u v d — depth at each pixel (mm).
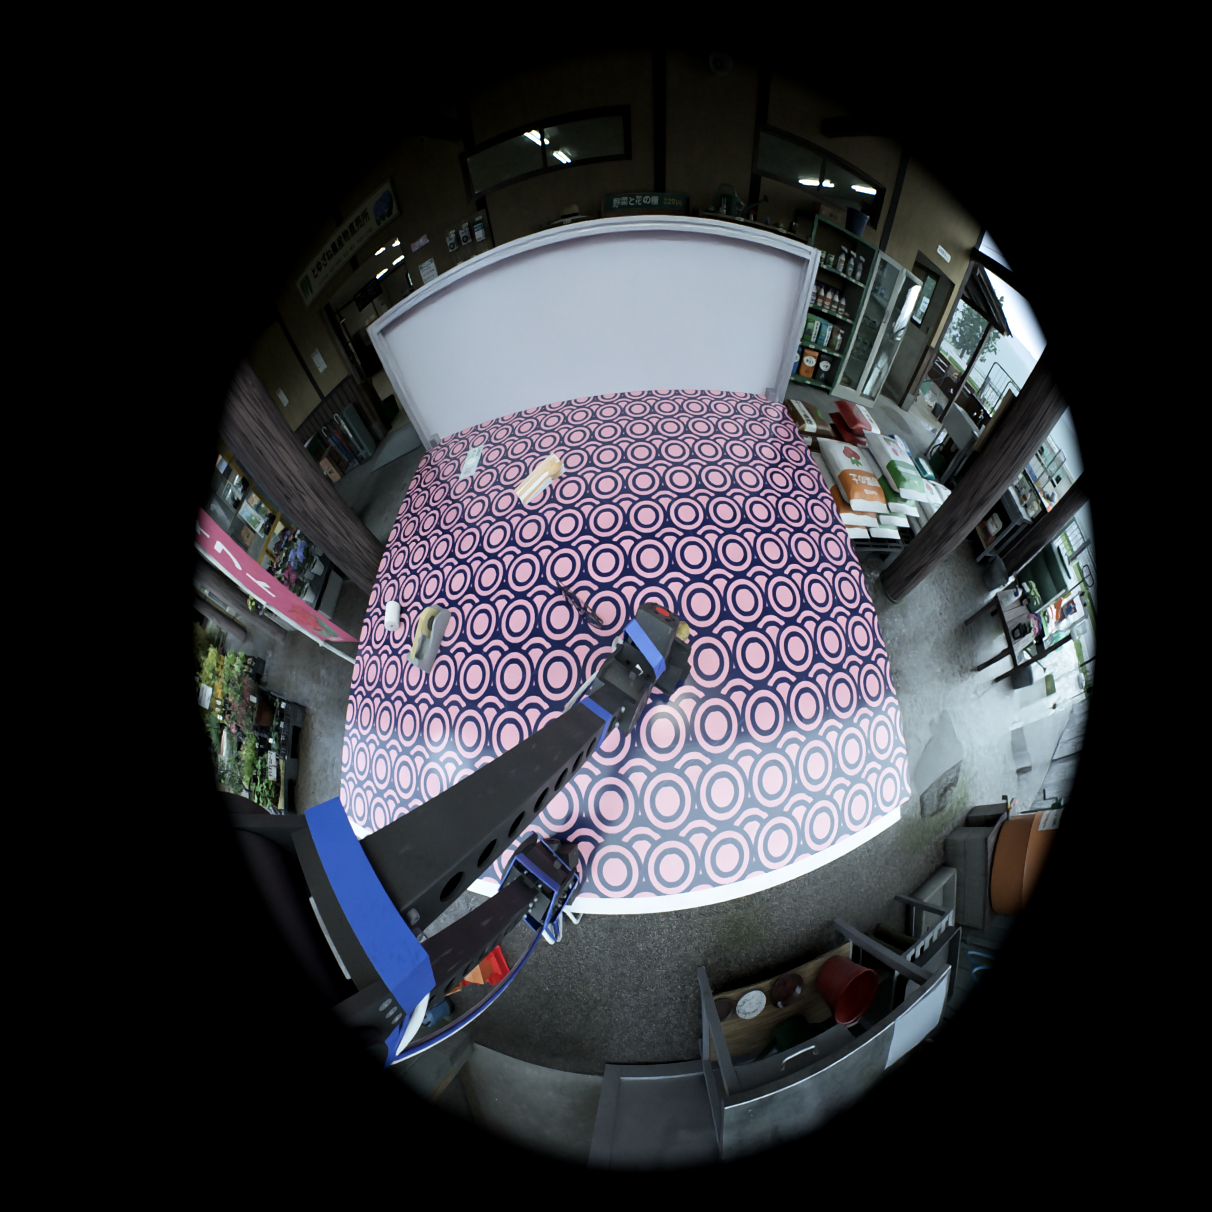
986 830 591
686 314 740
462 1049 452
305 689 1347
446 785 472
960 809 918
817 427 1648
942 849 853
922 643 1441
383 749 487
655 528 709
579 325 745
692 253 571
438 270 1500
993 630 1404
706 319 752
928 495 1458
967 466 1897
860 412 1610
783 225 1477
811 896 960
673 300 701
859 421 1549
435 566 693
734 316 735
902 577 1424
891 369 2880
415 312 522
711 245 545
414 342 603
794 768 483
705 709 540
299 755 1095
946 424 1887
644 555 679
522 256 519
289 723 1054
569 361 847
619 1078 507
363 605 1682
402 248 1110
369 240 814
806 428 1660
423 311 534
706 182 1265
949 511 948
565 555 685
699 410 919
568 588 650
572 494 765
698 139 921
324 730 1234
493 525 737
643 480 776
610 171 1185
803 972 674
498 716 537
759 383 943
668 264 602
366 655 585
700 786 484
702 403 939
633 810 470
